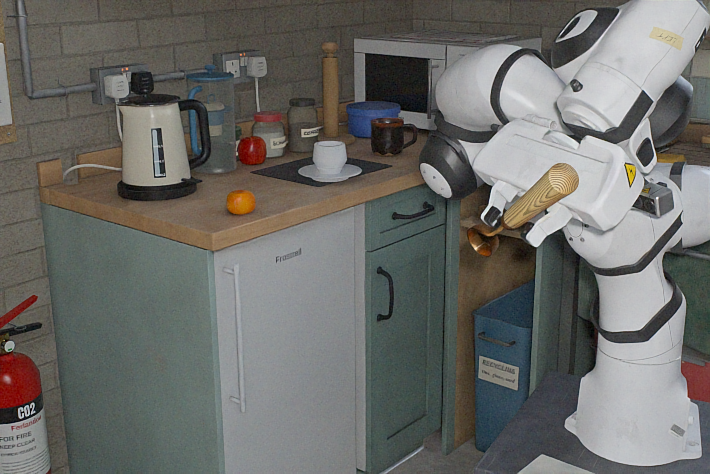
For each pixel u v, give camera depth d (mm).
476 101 1286
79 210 2179
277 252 2120
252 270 2069
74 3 2256
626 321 1234
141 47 2427
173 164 2143
